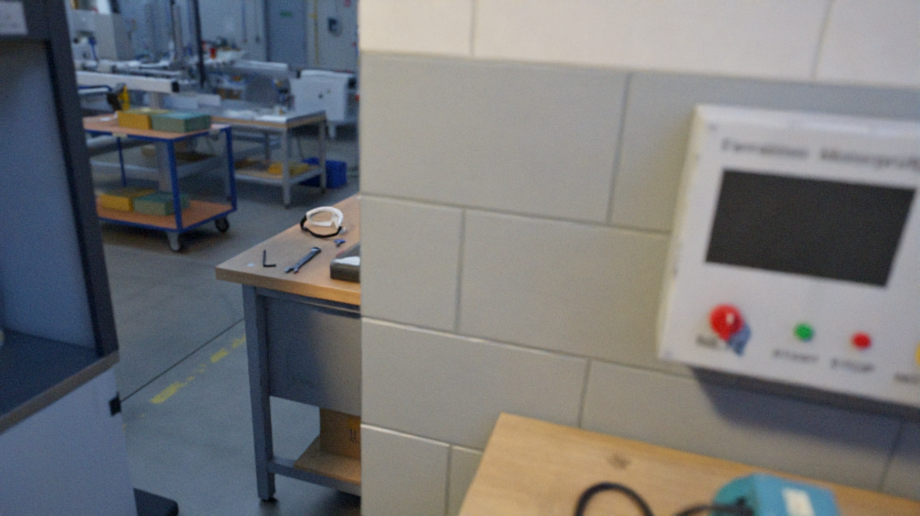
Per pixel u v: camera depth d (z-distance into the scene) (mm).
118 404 1358
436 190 1097
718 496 859
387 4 1016
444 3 990
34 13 1047
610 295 1067
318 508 2100
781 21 868
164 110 4346
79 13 6972
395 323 1213
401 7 1011
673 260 890
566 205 1039
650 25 916
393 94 1063
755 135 785
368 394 1286
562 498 980
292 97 6357
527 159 1033
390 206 1133
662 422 1116
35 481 1187
